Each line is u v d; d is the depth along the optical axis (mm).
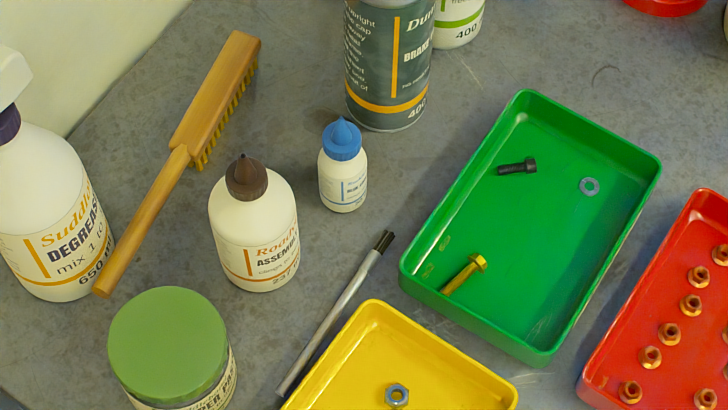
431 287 799
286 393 795
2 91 646
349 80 861
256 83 922
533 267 843
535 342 815
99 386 800
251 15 954
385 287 838
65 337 817
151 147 893
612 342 814
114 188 876
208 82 881
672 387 798
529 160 871
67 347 814
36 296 826
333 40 942
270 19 952
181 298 749
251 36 902
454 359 789
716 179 882
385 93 845
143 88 919
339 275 842
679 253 848
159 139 896
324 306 831
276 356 812
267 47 938
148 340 735
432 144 895
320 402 793
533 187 874
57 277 787
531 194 872
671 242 851
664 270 842
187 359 729
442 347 785
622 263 848
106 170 883
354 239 856
